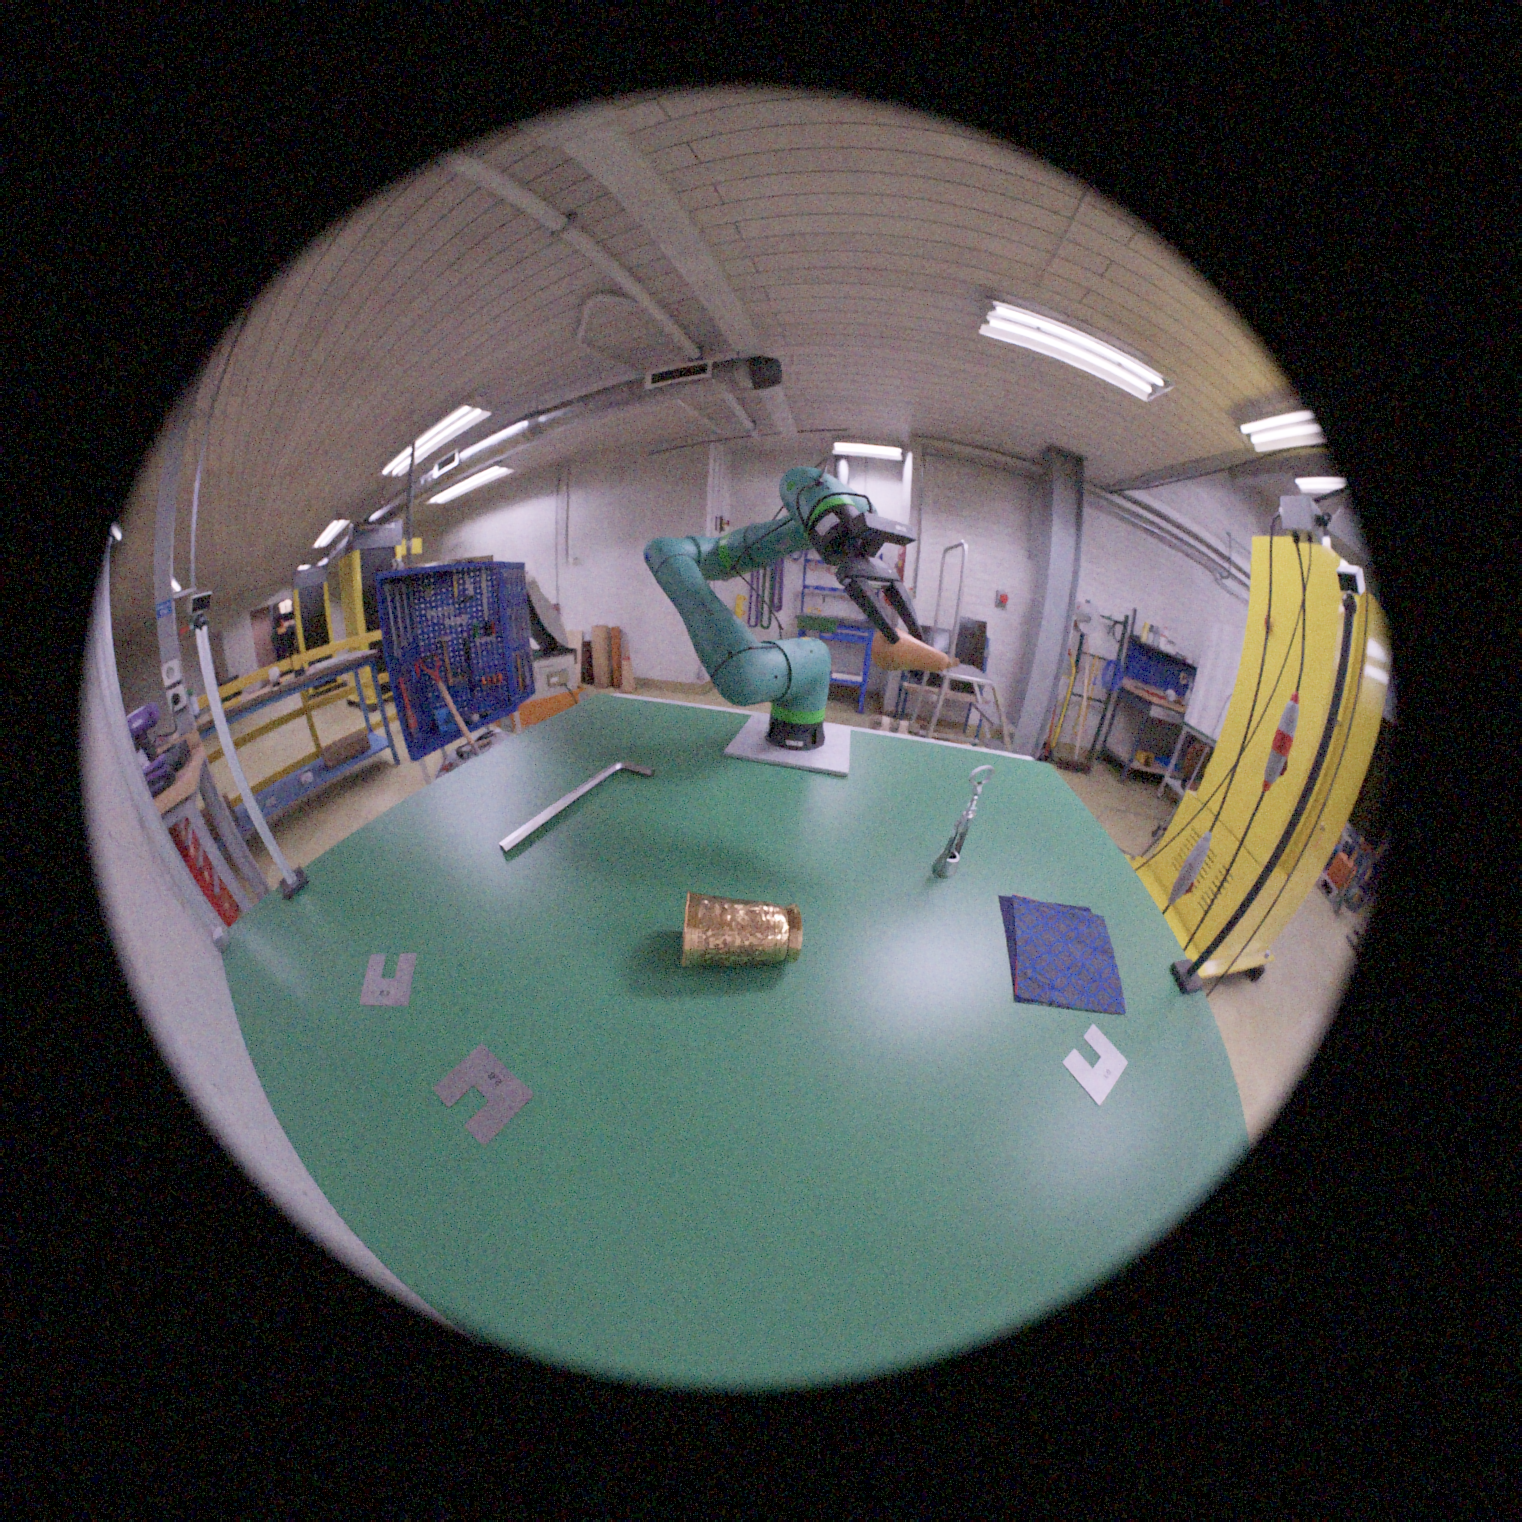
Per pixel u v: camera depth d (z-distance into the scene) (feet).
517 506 11.208
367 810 4.890
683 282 2.392
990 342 2.530
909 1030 0.902
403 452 5.128
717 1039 0.915
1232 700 1.983
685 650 11.675
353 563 7.659
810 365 4.685
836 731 3.202
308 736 7.475
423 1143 0.329
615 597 11.634
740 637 2.302
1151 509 4.843
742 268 2.120
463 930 1.133
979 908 1.381
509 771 2.359
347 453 3.868
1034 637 7.153
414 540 10.171
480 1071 0.638
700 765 2.613
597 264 1.626
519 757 2.562
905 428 6.760
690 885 1.565
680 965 1.177
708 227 1.317
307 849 3.460
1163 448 2.283
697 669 11.814
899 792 2.355
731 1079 0.786
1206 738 4.346
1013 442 5.532
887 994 1.050
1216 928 1.534
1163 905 2.708
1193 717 4.838
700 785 2.364
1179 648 6.066
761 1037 0.925
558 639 9.601
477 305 1.768
